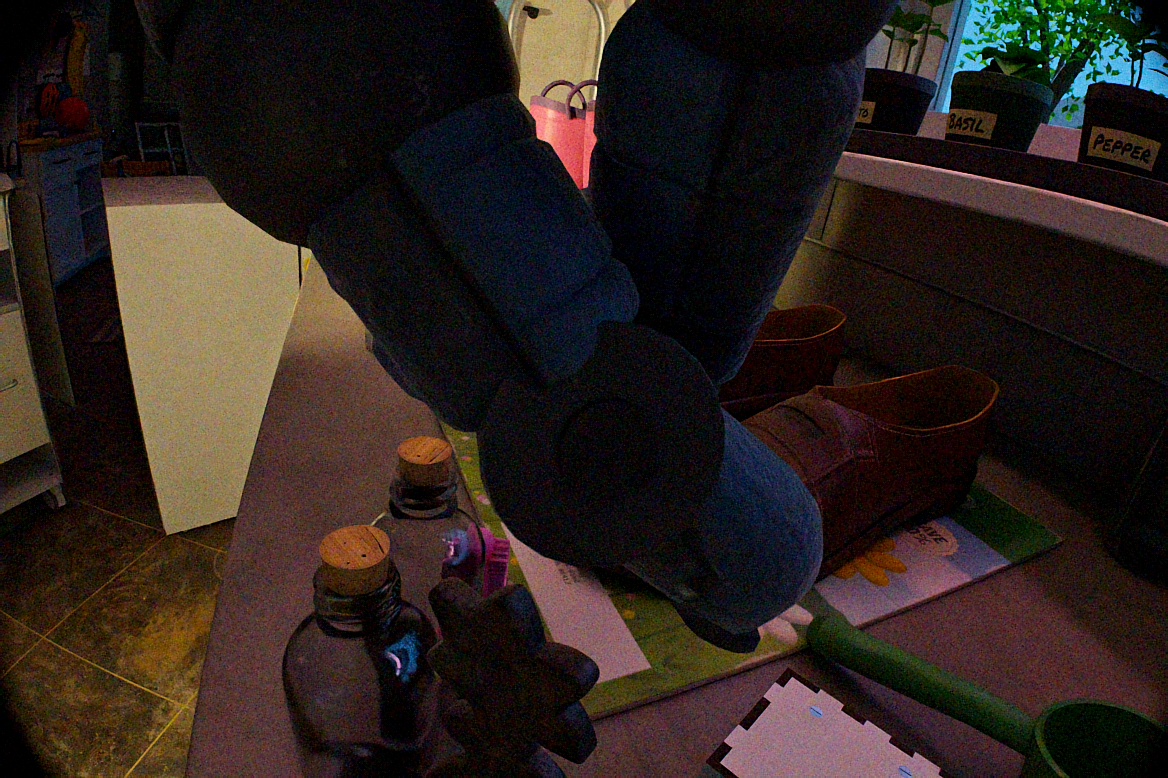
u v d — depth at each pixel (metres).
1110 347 0.437
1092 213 0.304
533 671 0.068
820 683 0.234
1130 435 0.408
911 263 0.625
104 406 1.928
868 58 0.697
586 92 1.488
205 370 1.338
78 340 2.355
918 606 0.286
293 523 0.275
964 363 0.548
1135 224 0.282
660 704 0.216
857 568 0.302
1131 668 0.255
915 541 0.332
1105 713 0.183
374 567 0.124
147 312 1.201
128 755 0.915
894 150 0.462
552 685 0.067
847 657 0.228
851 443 0.289
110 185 1.287
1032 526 0.365
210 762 0.166
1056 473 0.456
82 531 1.383
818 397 0.308
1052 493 0.421
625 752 0.196
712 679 0.228
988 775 0.199
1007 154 0.370
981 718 0.190
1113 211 0.293
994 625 0.278
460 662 0.077
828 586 0.286
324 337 0.485
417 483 0.164
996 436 0.509
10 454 1.249
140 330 1.205
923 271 0.611
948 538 0.339
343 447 0.341
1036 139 0.563
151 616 1.205
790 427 0.301
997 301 0.533
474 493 0.313
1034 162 0.353
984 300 0.546
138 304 1.182
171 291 1.219
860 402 0.371
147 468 1.670
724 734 0.207
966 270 0.563
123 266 1.133
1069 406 0.454
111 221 1.084
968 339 0.543
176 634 1.179
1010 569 0.324
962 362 0.550
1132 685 0.244
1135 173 0.321
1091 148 0.342
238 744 0.173
